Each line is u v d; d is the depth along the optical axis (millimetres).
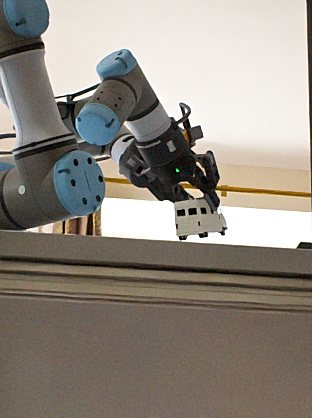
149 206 4887
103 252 1023
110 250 1024
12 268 1017
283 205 4897
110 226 5155
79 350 1365
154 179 1685
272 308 1050
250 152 4813
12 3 1336
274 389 1559
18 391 1632
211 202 1660
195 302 1030
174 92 4284
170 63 4060
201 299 1025
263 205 4885
